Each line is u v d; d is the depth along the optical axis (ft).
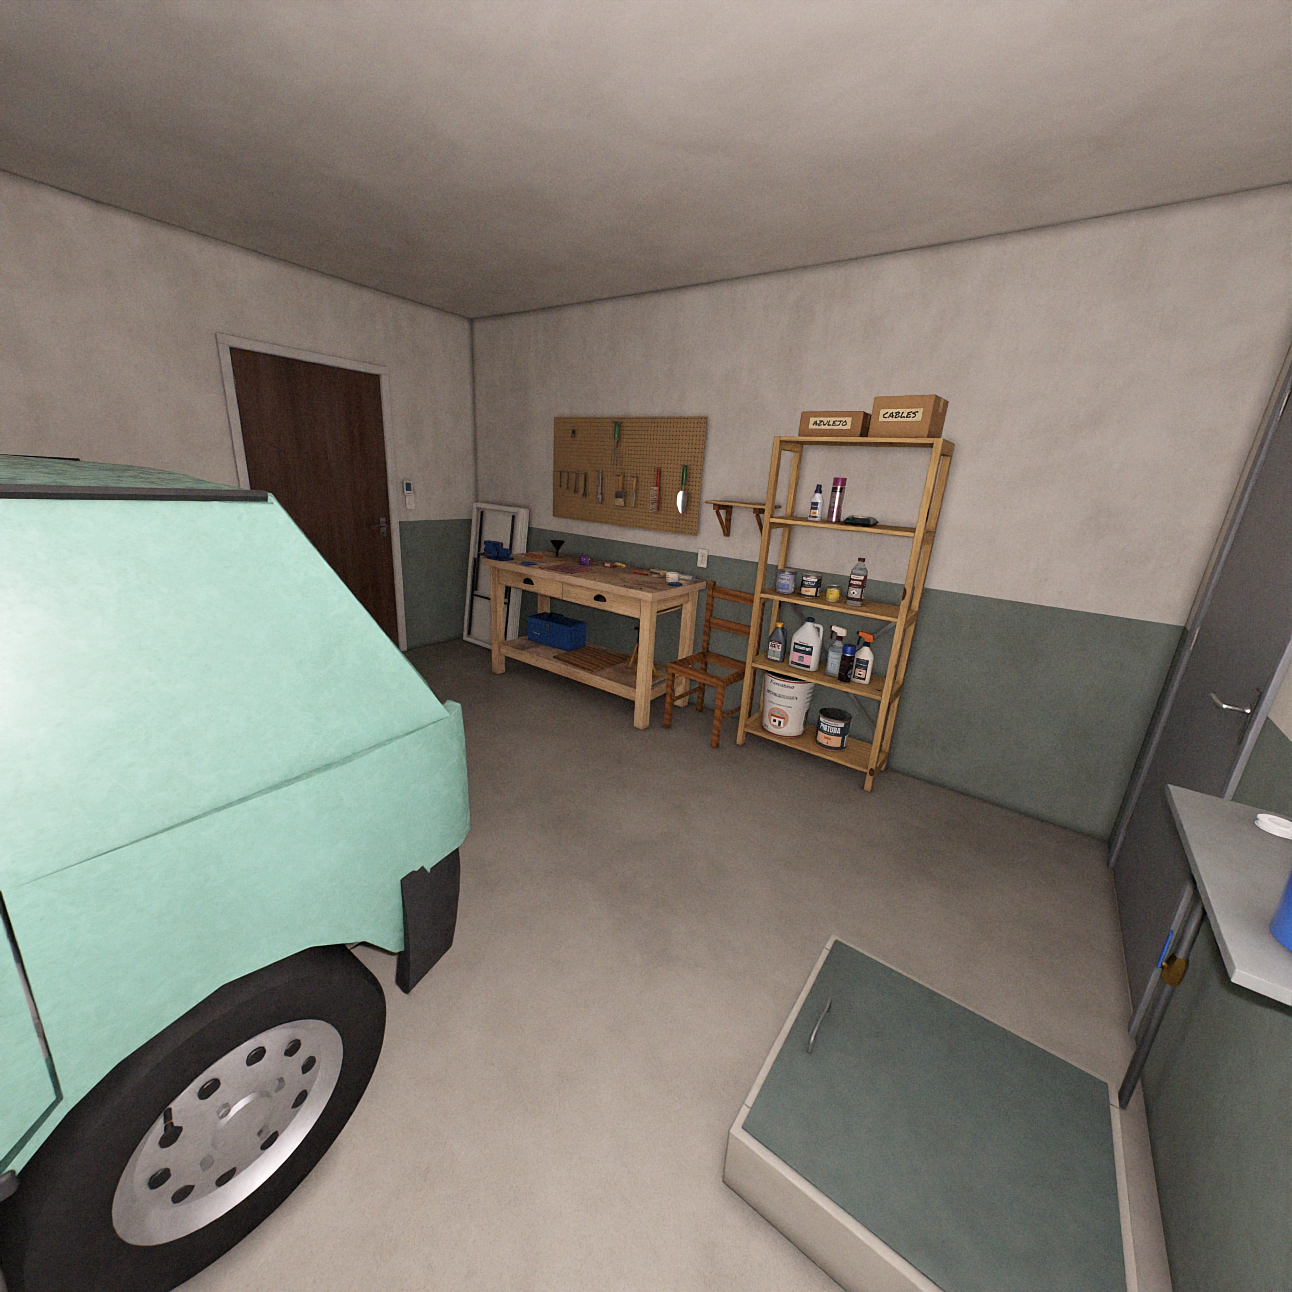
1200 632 6.927
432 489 14.701
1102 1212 3.762
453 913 4.723
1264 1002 3.595
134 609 2.851
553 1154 4.302
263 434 11.440
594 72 5.244
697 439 11.314
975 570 8.967
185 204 8.854
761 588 10.042
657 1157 4.324
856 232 8.163
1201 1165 3.853
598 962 5.948
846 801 9.242
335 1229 3.843
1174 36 4.540
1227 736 5.256
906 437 8.269
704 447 11.274
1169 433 7.399
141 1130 3.105
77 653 2.684
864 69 5.009
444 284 11.811
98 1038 2.809
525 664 14.582
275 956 3.429
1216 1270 3.435
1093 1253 3.562
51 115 6.724
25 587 2.558
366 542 13.604
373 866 3.877
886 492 9.510
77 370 9.234
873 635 9.498
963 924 6.810
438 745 4.275
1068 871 7.909
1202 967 4.531
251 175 7.728
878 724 9.253
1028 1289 3.382
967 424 8.654
